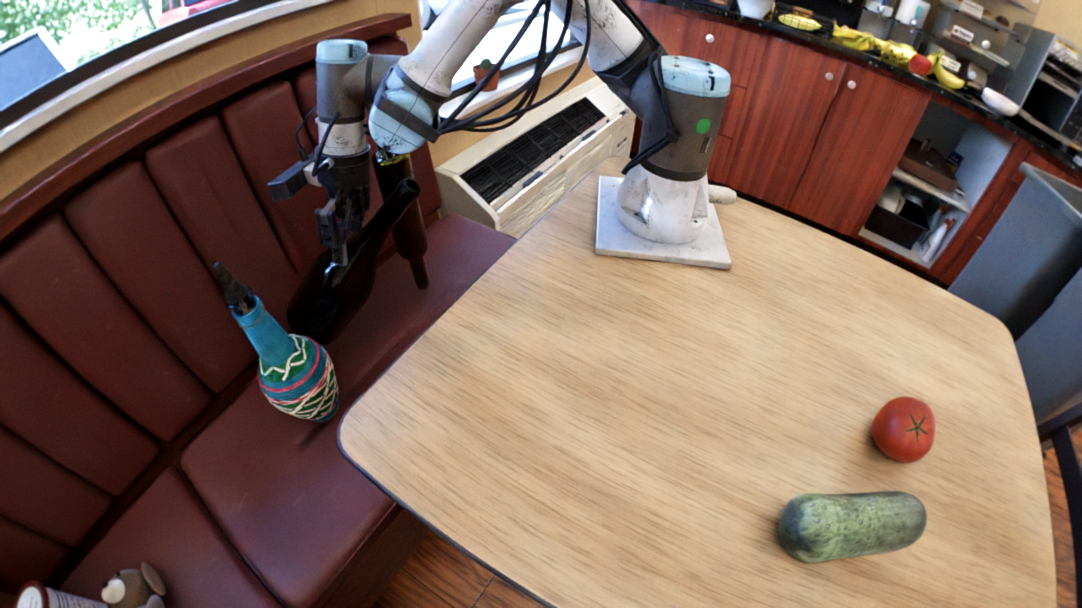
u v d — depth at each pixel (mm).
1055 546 673
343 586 490
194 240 515
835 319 434
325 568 456
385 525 547
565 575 258
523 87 352
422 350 393
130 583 327
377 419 339
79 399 379
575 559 267
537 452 326
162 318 491
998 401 340
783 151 1571
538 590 250
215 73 487
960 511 261
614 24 423
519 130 1273
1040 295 622
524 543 274
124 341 438
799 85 1360
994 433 312
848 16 1435
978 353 393
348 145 458
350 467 563
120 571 337
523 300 443
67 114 314
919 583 224
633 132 1943
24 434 300
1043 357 564
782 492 297
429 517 284
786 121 1483
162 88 428
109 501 434
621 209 512
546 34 331
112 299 411
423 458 317
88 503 394
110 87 346
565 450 328
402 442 326
